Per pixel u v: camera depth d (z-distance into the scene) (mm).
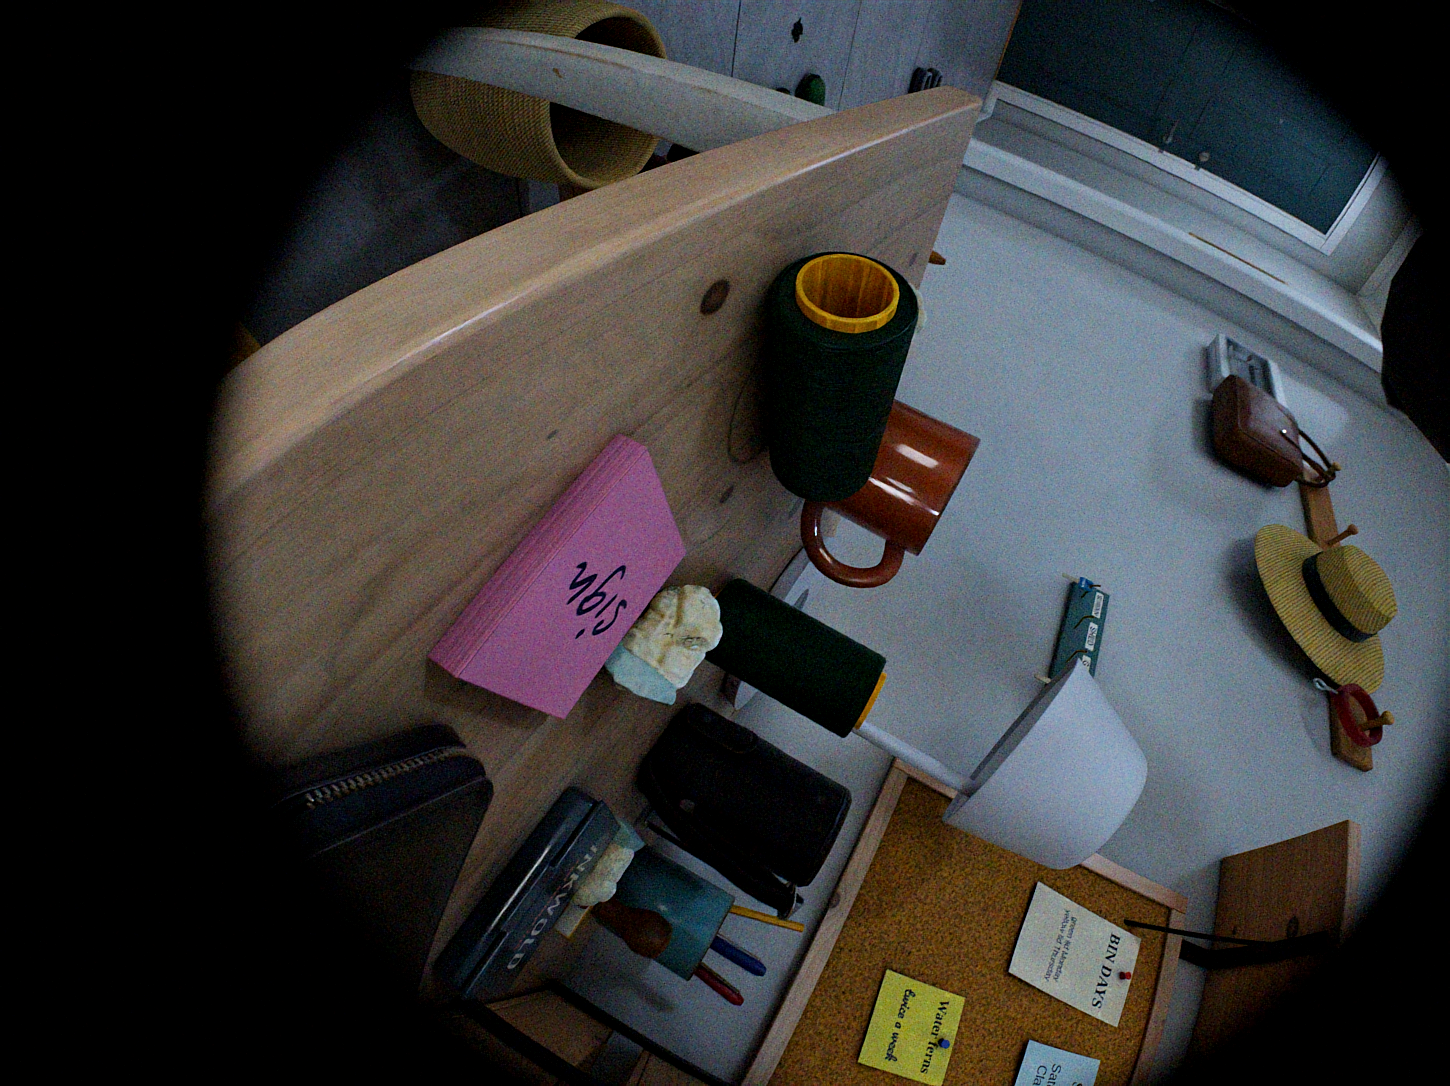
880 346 188
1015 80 2889
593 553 158
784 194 174
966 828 472
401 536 104
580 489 149
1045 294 1623
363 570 98
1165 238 1806
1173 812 718
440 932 191
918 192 300
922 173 289
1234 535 1121
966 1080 481
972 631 832
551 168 598
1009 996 539
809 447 235
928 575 879
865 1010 509
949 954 556
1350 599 890
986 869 619
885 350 190
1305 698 893
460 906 200
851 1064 476
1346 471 1430
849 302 218
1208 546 1079
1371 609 874
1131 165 2929
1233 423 1215
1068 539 999
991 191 1965
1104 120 2839
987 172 1916
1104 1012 541
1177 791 739
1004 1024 521
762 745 392
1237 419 1218
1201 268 1815
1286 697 885
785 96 335
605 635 192
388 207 662
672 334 159
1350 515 1293
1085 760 436
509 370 110
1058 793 429
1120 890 631
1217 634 938
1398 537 1297
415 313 93
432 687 133
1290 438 1222
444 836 118
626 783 350
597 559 162
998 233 1849
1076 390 1322
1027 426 1185
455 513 115
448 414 101
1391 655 1013
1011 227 1917
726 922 543
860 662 313
